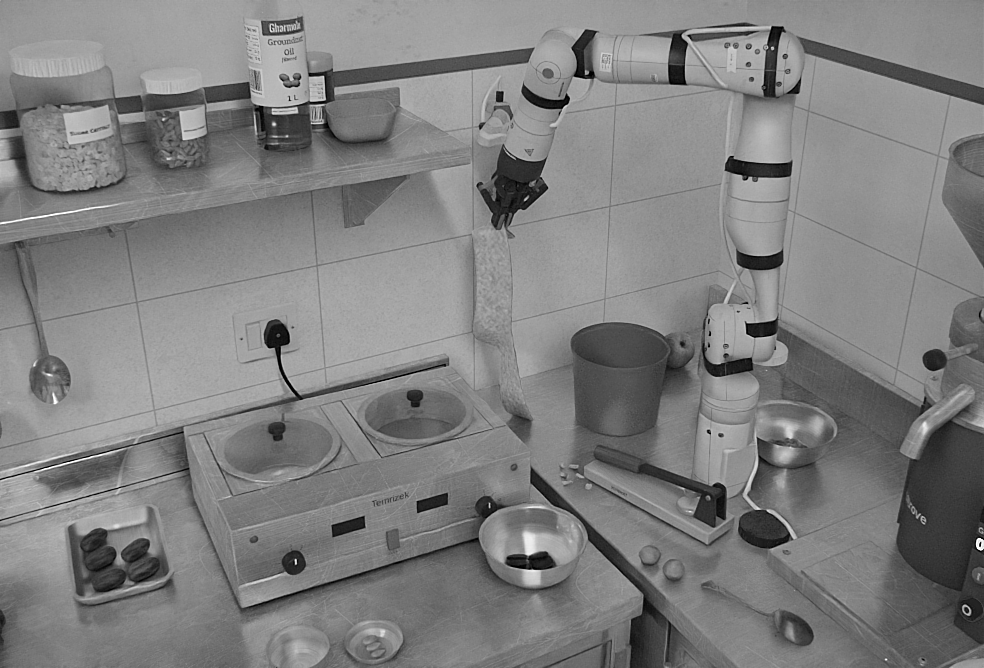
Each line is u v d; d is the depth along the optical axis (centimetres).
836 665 148.3
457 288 203.2
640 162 212.8
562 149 202.3
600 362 209.0
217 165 153.0
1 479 170.2
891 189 189.3
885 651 148.0
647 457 192.8
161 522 170.9
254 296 183.2
